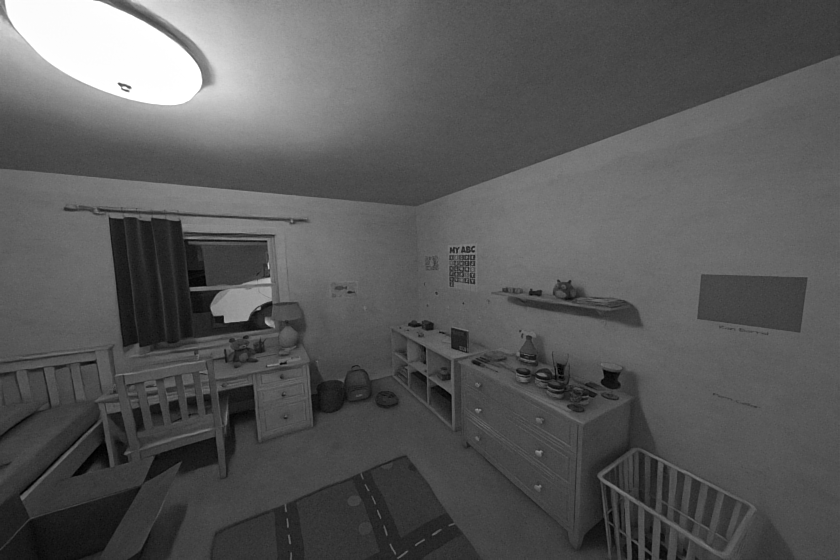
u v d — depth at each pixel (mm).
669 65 817
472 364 1697
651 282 1209
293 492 1486
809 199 846
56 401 1747
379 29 673
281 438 1940
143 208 1910
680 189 1102
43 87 873
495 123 1154
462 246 2324
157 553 1185
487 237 2061
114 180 1830
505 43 723
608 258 1351
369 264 2753
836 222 810
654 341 1216
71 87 876
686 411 1140
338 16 635
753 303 960
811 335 862
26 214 1660
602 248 1372
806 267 861
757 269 946
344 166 1656
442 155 1503
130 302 1891
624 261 1293
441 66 806
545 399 1262
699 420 1107
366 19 645
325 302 2573
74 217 1756
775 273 914
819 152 825
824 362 846
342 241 2603
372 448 1823
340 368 2696
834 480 847
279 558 1153
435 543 1204
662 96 977
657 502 1208
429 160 1577
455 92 934
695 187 1064
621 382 1344
